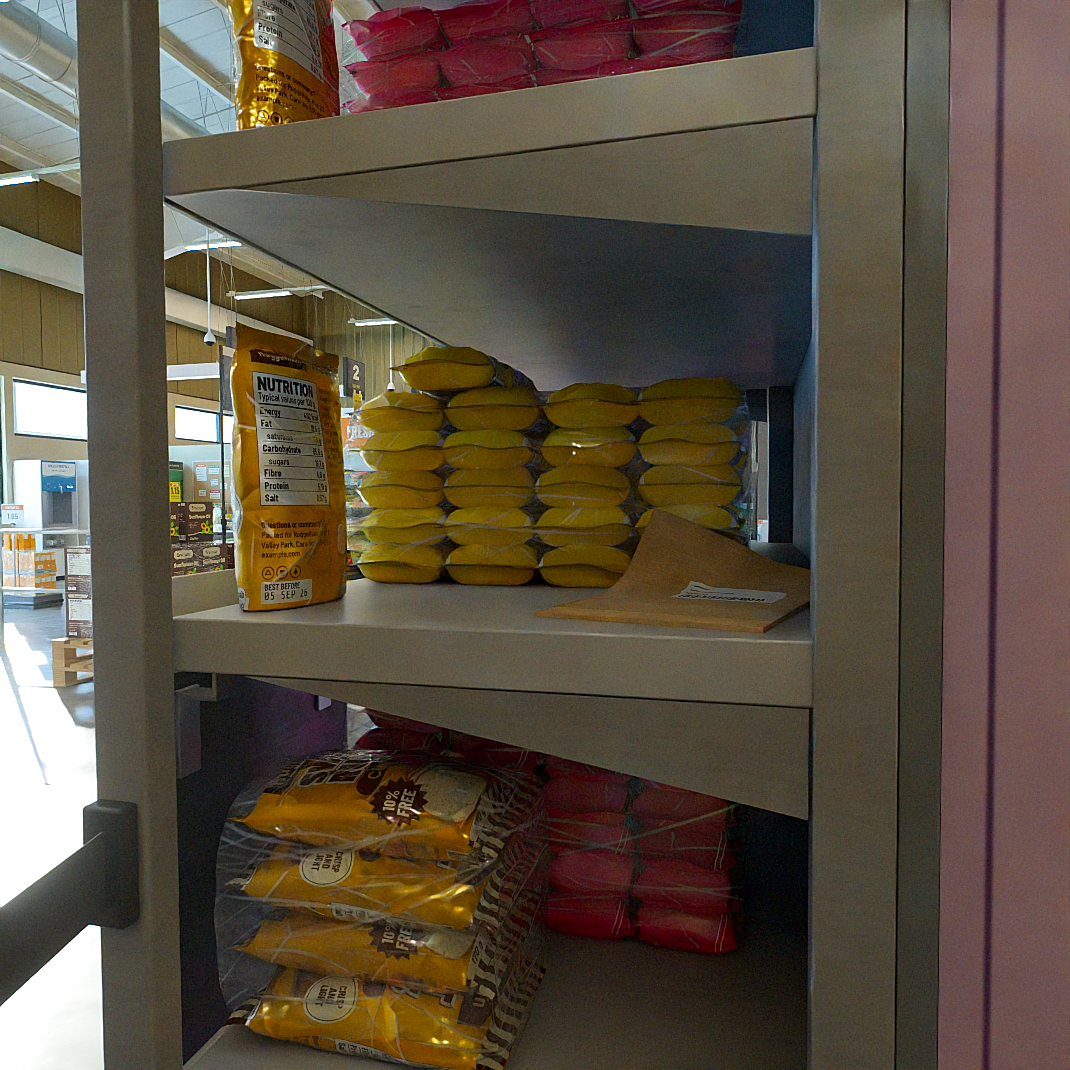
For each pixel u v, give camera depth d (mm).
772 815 979
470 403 710
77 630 5055
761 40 887
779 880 811
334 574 605
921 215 402
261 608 552
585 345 1023
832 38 408
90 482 500
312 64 576
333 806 547
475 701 476
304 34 569
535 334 954
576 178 449
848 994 423
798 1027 585
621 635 452
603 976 649
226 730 657
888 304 405
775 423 1404
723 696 438
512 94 456
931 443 404
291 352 594
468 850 511
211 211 546
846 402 412
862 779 417
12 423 11726
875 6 402
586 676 458
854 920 421
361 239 606
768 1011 604
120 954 507
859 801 418
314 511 581
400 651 487
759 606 540
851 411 412
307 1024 549
